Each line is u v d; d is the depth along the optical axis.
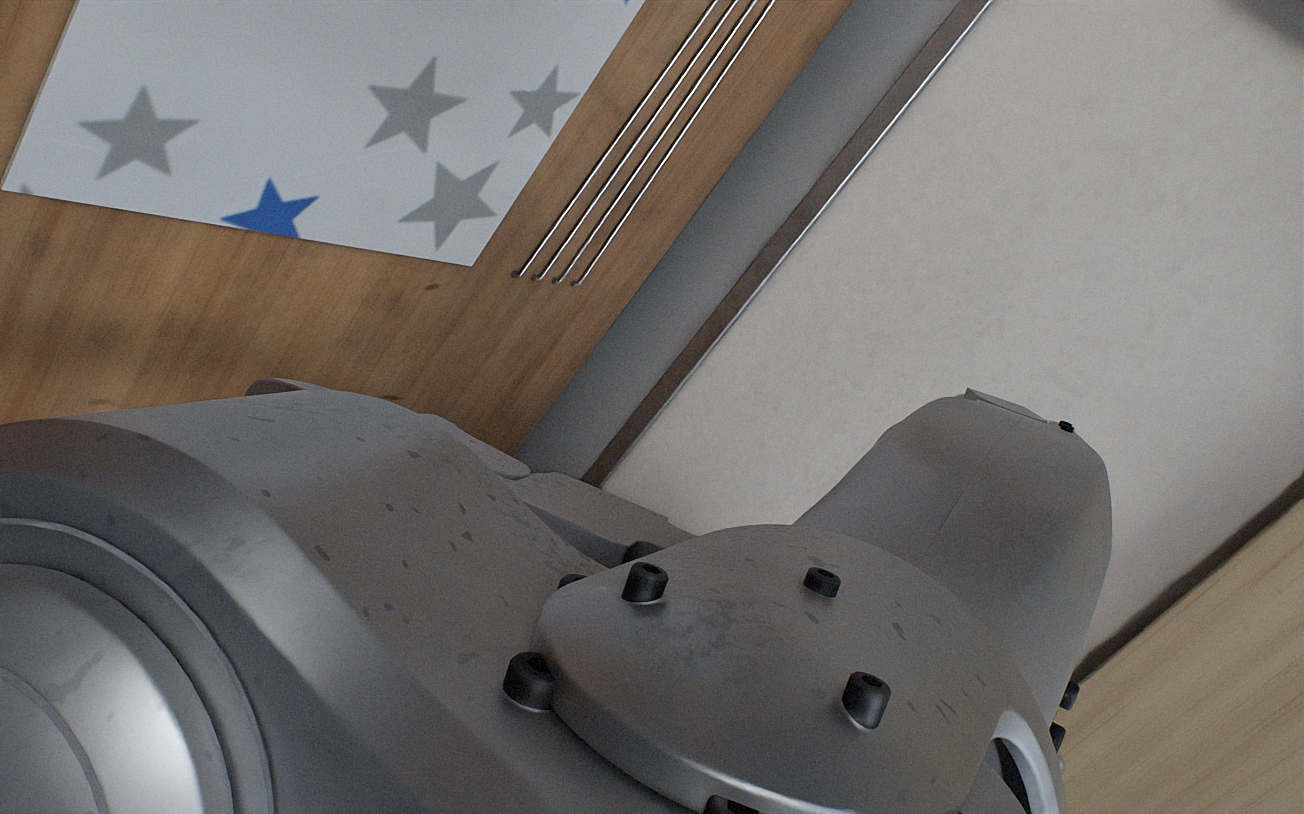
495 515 0.105
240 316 0.470
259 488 0.082
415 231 0.493
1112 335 0.510
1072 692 0.148
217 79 0.378
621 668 0.076
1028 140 0.535
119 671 0.074
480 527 0.101
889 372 0.576
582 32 0.465
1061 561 0.137
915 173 0.569
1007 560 0.134
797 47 0.568
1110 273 0.511
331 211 0.454
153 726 0.074
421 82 0.433
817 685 0.078
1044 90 0.531
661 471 0.663
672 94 0.535
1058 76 0.527
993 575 0.131
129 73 0.357
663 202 0.598
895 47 0.575
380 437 0.103
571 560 0.108
